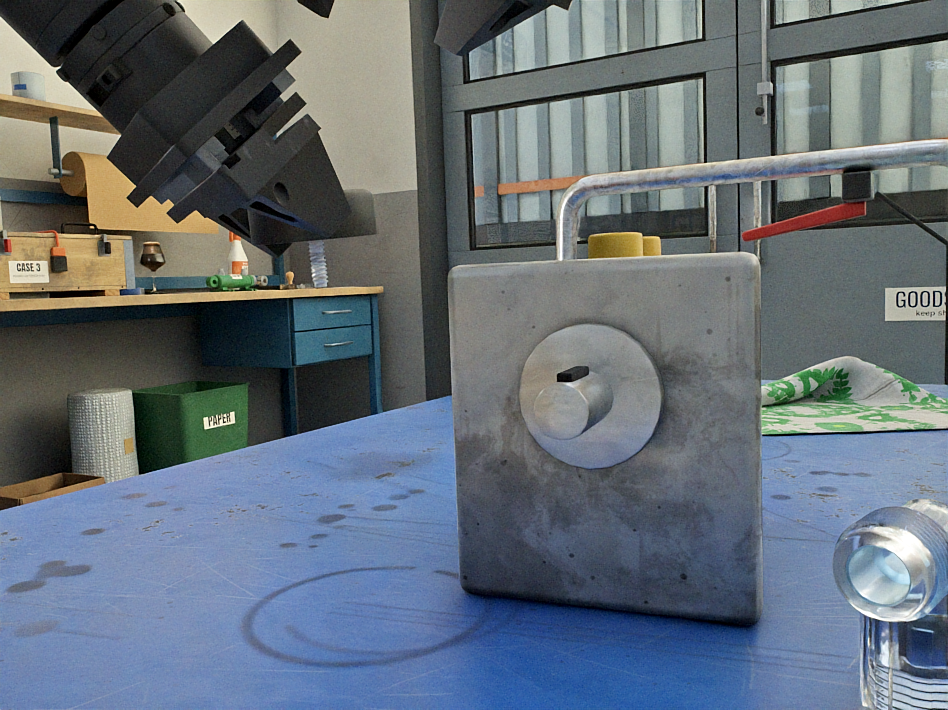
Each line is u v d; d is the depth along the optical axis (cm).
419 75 348.1
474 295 29.8
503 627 28.2
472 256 358.0
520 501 29.9
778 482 46.3
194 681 25.1
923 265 272.1
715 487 27.2
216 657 26.7
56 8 32.1
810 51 283.3
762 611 28.7
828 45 280.3
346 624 28.9
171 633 28.7
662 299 27.3
